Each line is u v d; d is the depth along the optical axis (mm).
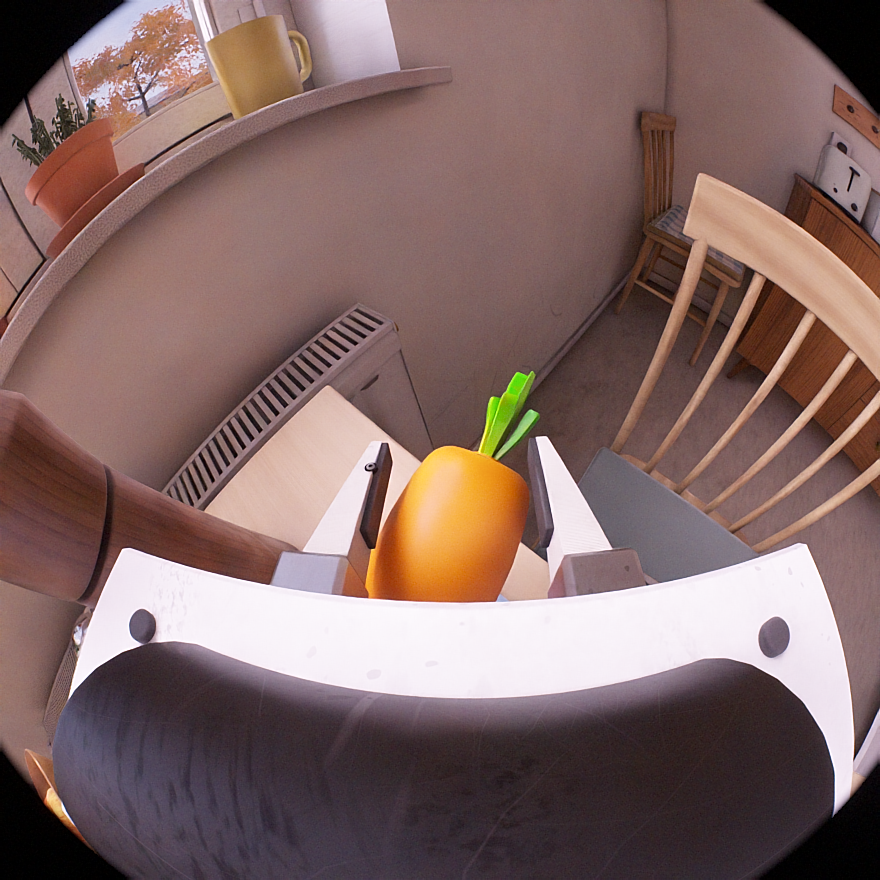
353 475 88
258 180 198
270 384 308
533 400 1064
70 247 85
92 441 192
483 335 654
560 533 68
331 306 353
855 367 436
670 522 409
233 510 184
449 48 191
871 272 231
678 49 319
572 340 1112
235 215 206
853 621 401
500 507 85
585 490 453
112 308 161
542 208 530
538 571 149
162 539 71
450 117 276
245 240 229
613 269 1087
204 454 274
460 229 424
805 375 647
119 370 193
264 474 194
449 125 284
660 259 1196
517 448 992
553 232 612
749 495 789
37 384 120
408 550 84
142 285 175
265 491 188
